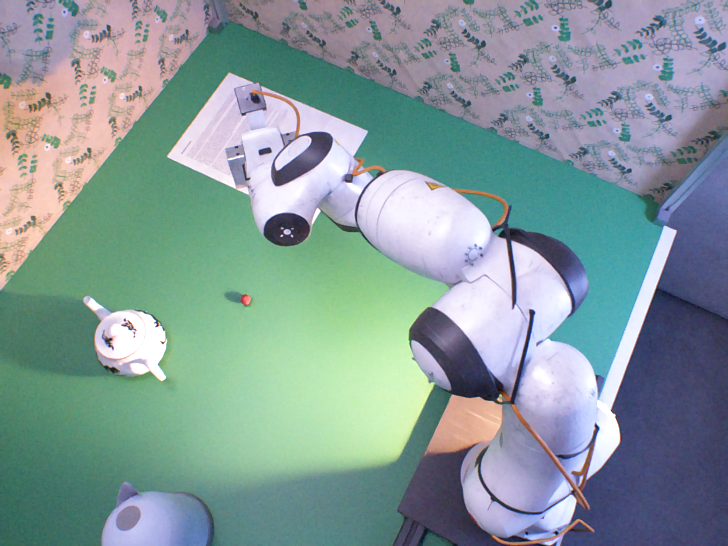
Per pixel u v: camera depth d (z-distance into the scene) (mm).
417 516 1174
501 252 676
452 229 646
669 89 1191
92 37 1320
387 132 1570
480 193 938
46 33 1206
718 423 2090
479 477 844
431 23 1352
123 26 1391
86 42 1311
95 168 1522
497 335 634
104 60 1384
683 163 1337
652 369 2164
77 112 1380
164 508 1025
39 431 1284
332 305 1389
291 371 1331
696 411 2106
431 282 1410
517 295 646
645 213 1476
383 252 740
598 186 1506
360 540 1200
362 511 1221
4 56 1142
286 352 1348
